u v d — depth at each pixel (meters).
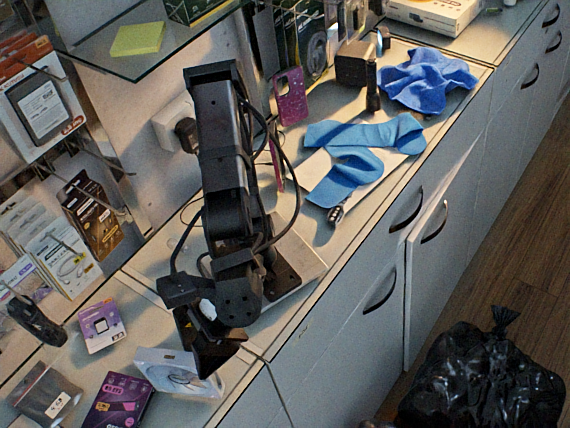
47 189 0.951
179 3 0.863
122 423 0.901
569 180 2.591
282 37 1.308
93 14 0.898
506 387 1.640
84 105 0.921
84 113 0.927
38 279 1.004
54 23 0.814
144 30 0.875
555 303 2.174
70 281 0.879
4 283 0.753
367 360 1.541
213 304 0.796
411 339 1.821
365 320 1.387
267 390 1.047
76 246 0.859
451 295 2.217
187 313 0.813
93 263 0.908
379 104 1.403
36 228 0.842
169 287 0.736
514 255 2.329
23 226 0.832
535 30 1.765
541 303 2.177
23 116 0.738
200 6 0.886
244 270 0.728
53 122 0.784
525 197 2.532
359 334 1.389
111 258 1.154
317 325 1.129
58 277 0.852
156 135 1.133
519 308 2.167
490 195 2.117
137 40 0.857
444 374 1.622
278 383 1.070
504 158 2.085
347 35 1.323
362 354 1.478
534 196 2.534
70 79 0.877
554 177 2.606
